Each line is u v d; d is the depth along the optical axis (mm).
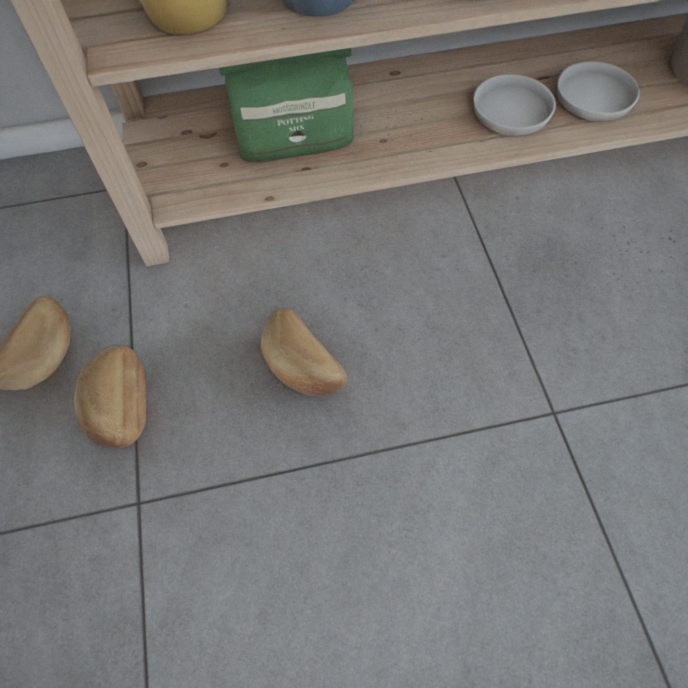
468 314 961
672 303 966
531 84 1061
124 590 764
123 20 765
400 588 760
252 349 936
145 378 875
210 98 1080
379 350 931
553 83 1086
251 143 957
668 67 1103
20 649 732
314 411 882
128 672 718
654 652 721
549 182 1101
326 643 730
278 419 877
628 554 776
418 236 1043
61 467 846
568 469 833
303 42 737
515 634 732
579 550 779
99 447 860
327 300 979
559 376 904
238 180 984
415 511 808
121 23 762
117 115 1126
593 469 832
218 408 887
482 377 905
